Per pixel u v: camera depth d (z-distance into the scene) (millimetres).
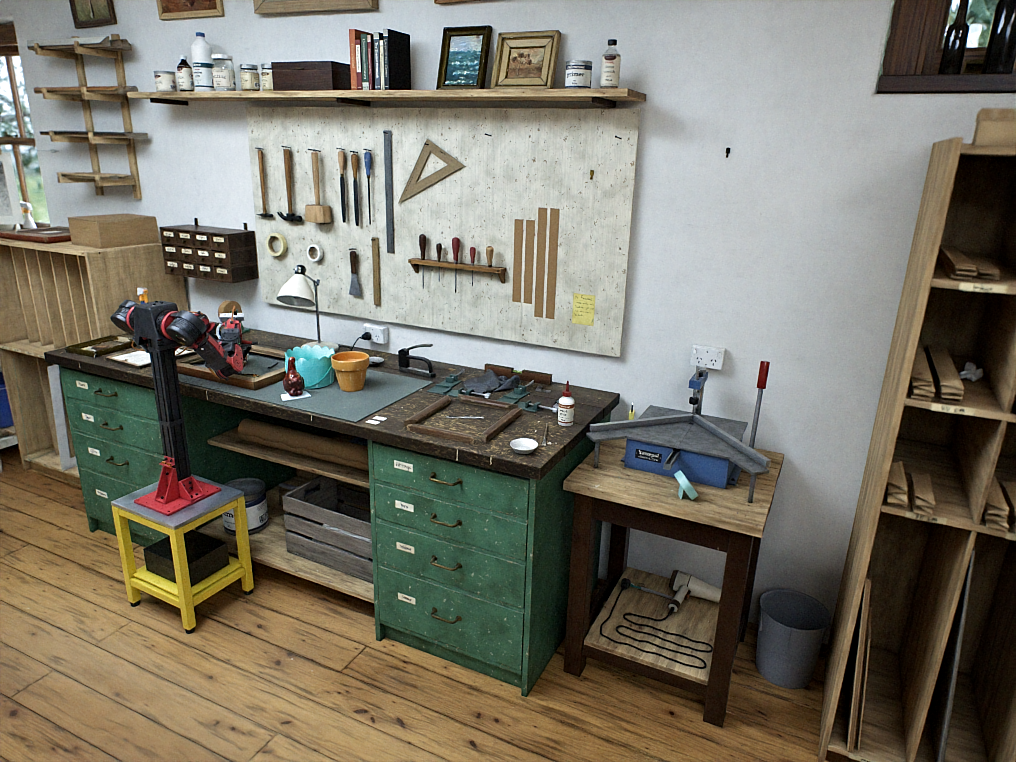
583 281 2667
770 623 2444
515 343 2913
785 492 2590
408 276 3009
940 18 2127
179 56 3268
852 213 2242
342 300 3204
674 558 2868
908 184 2153
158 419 2861
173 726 2240
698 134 2377
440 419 2421
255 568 3084
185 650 2575
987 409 1714
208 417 3063
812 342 2404
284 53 3012
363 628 2722
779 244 2362
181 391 2697
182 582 2580
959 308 2161
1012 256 1899
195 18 3167
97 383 2973
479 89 2439
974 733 2200
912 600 2458
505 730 2266
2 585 2913
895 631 2527
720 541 2128
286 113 3050
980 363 2055
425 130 2780
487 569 2318
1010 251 1933
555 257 2688
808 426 2487
